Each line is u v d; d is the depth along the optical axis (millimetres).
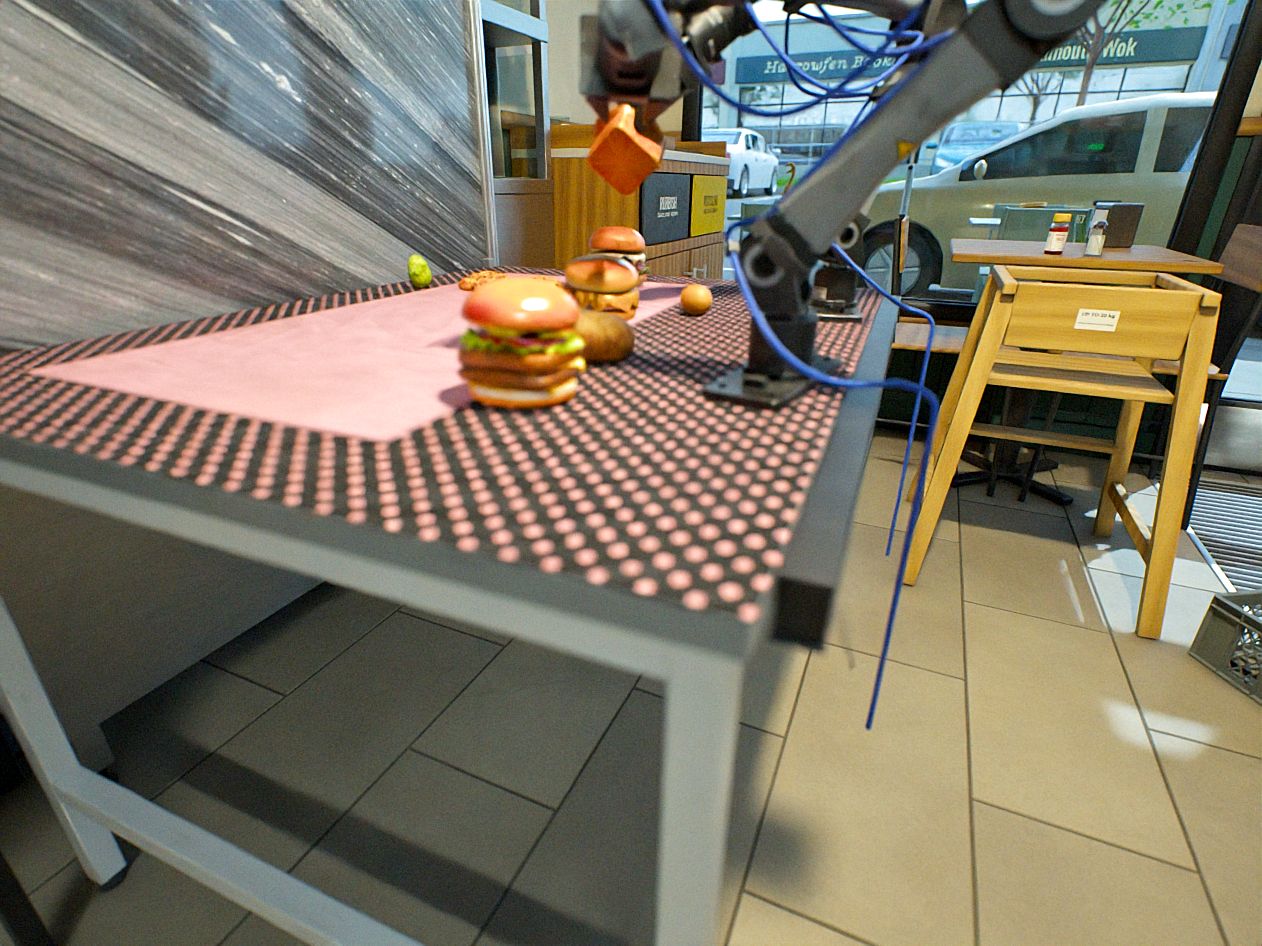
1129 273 1521
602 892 901
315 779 1068
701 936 405
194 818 1001
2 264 711
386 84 1159
